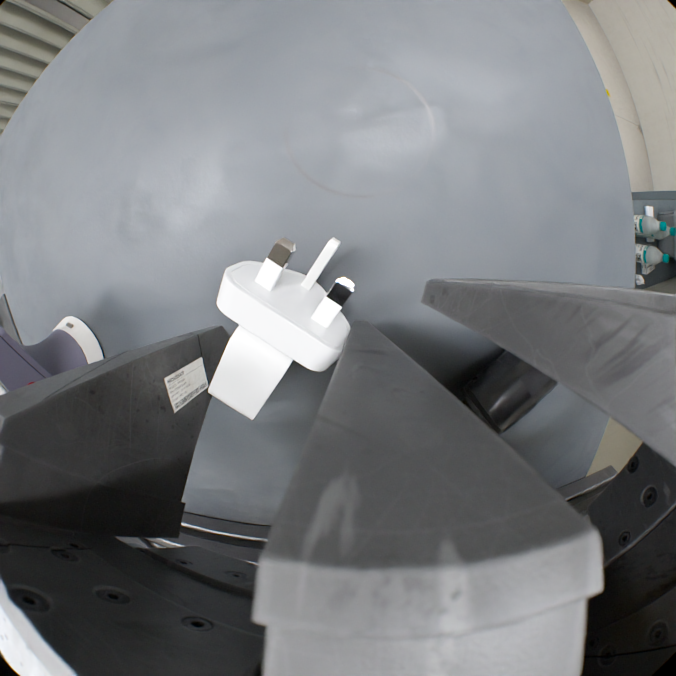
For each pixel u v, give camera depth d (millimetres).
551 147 81
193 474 171
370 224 103
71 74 65
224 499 179
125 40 62
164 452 66
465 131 85
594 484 145
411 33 68
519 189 91
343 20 67
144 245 111
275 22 68
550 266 102
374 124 88
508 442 141
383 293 113
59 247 112
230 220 105
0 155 78
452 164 91
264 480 164
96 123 84
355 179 97
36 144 82
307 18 67
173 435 72
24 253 113
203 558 52
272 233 107
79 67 64
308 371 129
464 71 73
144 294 120
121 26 56
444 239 103
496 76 71
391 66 76
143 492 54
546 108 73
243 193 101
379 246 106
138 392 59
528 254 101
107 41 60
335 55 75
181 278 116
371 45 72
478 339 118
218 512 190
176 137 91
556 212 92
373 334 74
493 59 68
